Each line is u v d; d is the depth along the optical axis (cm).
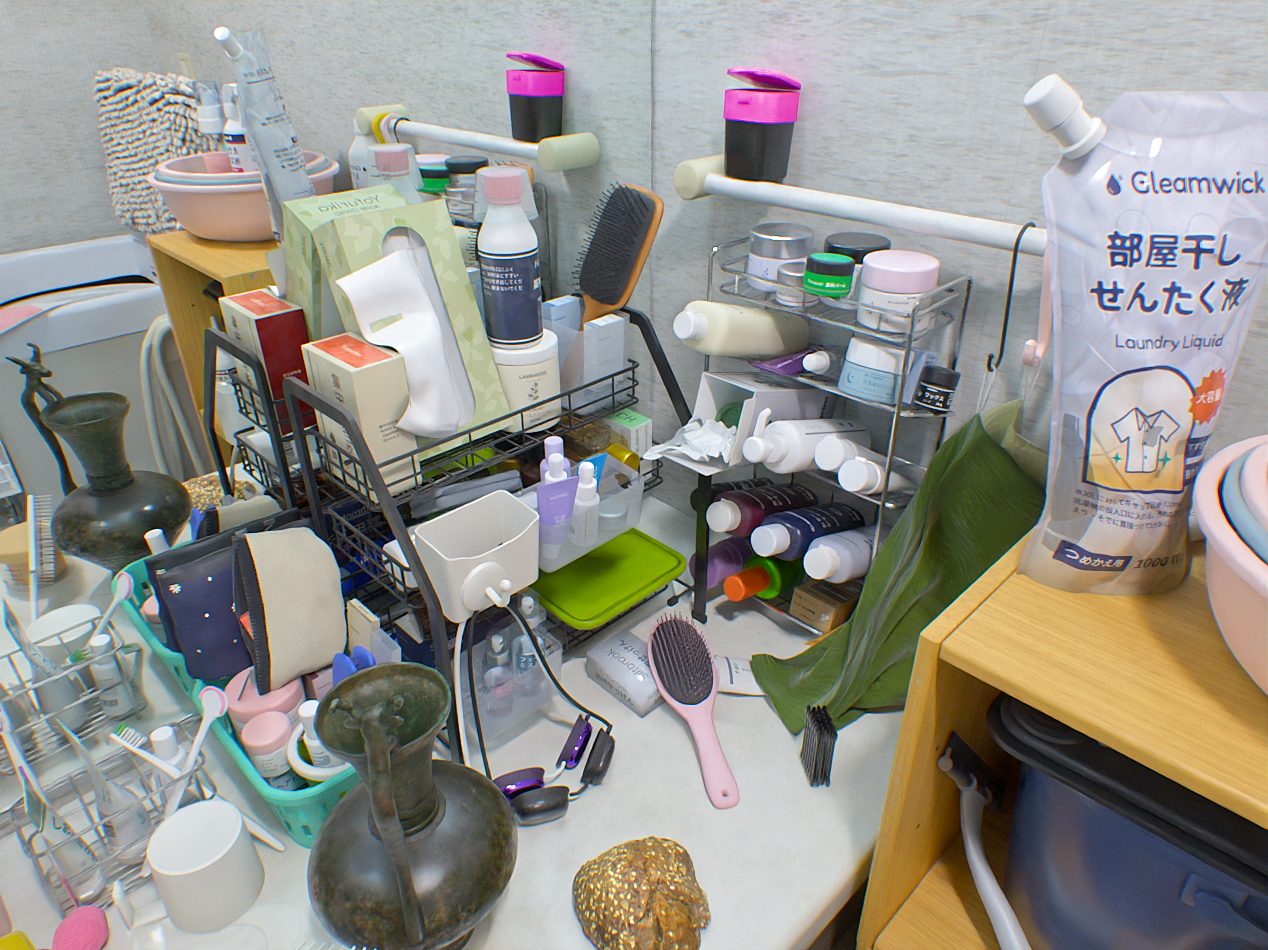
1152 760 49.3
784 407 88.8
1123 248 49.9
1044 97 46.5
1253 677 51.1
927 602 87.7
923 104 79.9
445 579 72.3
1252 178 48.7
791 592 110.1
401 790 59.7
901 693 89.1
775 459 84.0
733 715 91.5
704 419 89.3
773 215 96.5
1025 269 78.6
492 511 79.9
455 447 87.5
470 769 70.2
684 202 105.2
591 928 68.9
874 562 87.4
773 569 101.0
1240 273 50.7
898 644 88.1
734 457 83.9
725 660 94.6
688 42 96.4
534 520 75.9
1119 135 48.6
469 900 61.2
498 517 80.9
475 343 84.2
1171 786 57.5
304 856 76.8
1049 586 62.6
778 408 88.0
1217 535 49.4
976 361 85.3
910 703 61.0
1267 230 50.2
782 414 89.0
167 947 69.5
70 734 67.8
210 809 72.5
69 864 69.3
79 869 70.2
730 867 75.6
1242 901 54.6
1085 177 49.1
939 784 71.6
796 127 90.4
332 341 77.4
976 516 81.6
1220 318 51.7
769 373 95.7
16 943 67.0
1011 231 72.1
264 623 80.6
